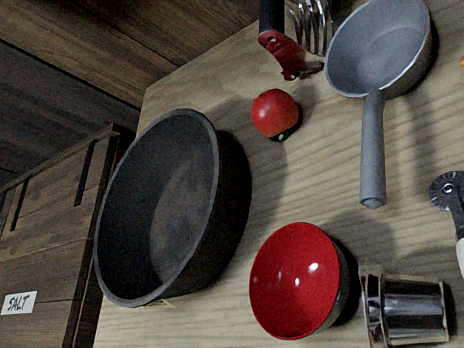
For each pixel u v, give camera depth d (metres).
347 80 0.555
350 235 0.497
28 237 1.292
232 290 0.595
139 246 0.752
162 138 0.744
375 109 0.462
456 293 0.400
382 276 0.395
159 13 0.790
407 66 0.466
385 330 0.374
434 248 0.428
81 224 1.077
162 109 0.908
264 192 0.617
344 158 0.540
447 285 0.408
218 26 0.806
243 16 0.779
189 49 0.870
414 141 0.482
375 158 0.437
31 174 1.465
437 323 0.361
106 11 0.797
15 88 1.047
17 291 1.211
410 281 0.382
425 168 0.462
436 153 0.460
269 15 0.566
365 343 0.443
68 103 1.086
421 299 0.368
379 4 0.534
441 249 0.423
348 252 0.492
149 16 0.799
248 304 0.567
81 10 0.802
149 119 0.932
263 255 0.507
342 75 0.555
